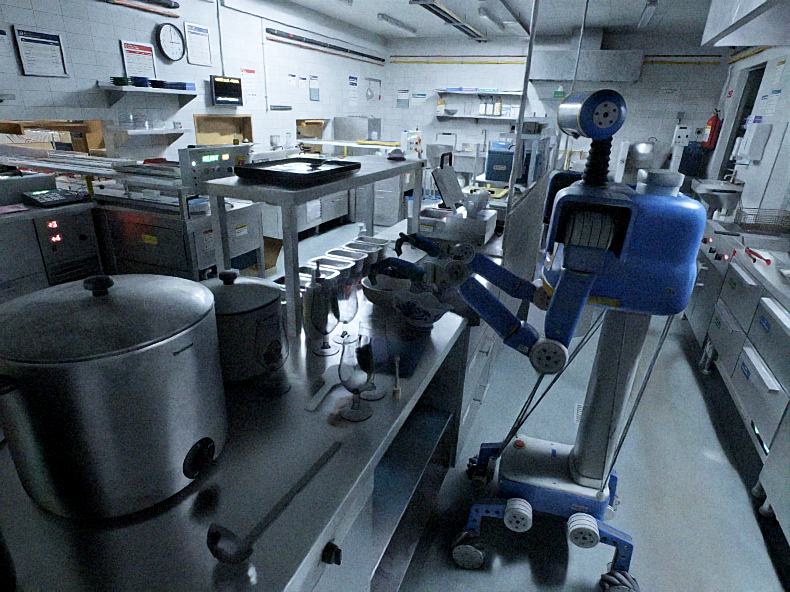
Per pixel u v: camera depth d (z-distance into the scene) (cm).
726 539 177.5
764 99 479.5
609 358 137.3
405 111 839.8
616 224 114.5
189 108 445.6
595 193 109.2
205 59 452.3
